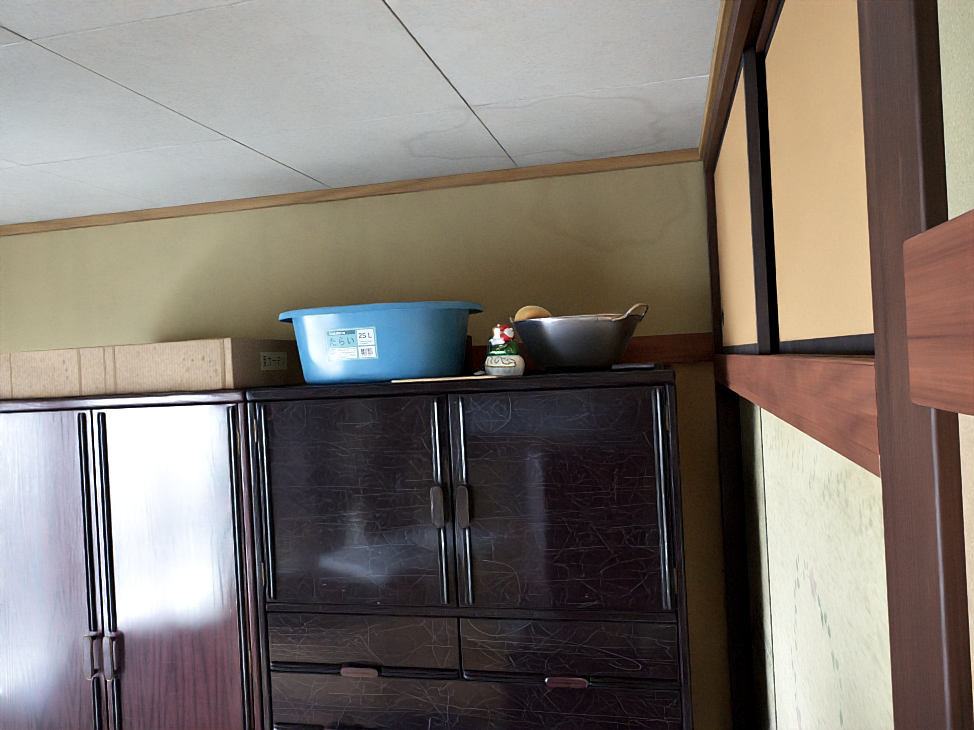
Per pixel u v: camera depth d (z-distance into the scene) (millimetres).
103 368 2038
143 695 1976
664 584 1655
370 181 2378
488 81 1581
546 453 1720
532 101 1715
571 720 1716
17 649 2066
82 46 1315
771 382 978
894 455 451
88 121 1697
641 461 1672
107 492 1987
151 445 1959
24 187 2235
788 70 1076
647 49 1457
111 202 2480
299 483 1864
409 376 1880
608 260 2262
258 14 1231
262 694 1903
